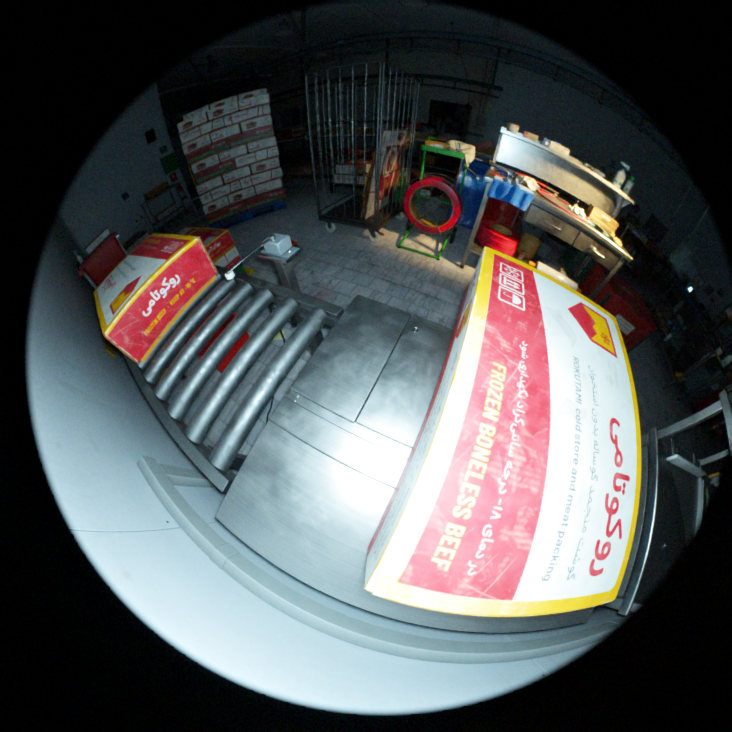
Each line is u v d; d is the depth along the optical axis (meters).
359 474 0.330
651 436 0.357
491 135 3.825
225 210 2.084
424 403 0.401
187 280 0.466
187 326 0.484
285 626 0.180
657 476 0.263
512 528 0.154
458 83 2.794
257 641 0.111
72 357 0.270
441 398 0.276
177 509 0.297
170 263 0.387
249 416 0.374
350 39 0.880
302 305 0.548
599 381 0.247
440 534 0.156
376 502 0.307
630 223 2.386
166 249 0.422
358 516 0.292
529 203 1.070
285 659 0.096
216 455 0.318
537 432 0.209
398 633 0.232
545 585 0.109
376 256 1.859
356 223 1.835
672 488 0.218
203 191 1.739
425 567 0.138
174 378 0.407
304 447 0.347
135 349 0.356
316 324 0.499
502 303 0.314
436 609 0.112
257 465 0.320
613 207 0.954
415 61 2.469
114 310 0.288
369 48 1.043
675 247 2.325
